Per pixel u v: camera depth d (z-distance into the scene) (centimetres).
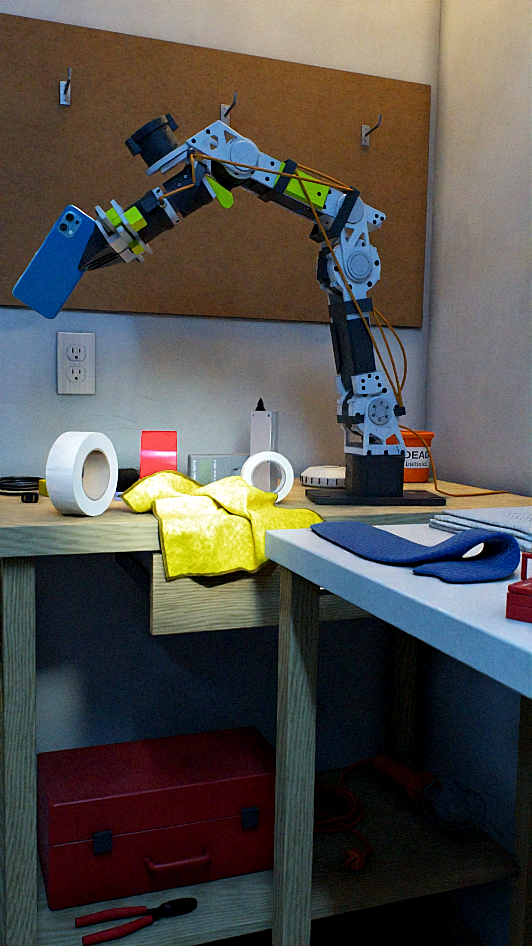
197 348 165.2
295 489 152.8
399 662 182.2
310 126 167.9
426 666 185.2
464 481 170.4
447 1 173.8
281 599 107.0
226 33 161.3
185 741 151.3
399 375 181.2
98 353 158.6
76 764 141.1
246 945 164.6
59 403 157.0
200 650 171.3
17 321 153.0
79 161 153.2
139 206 121.5
